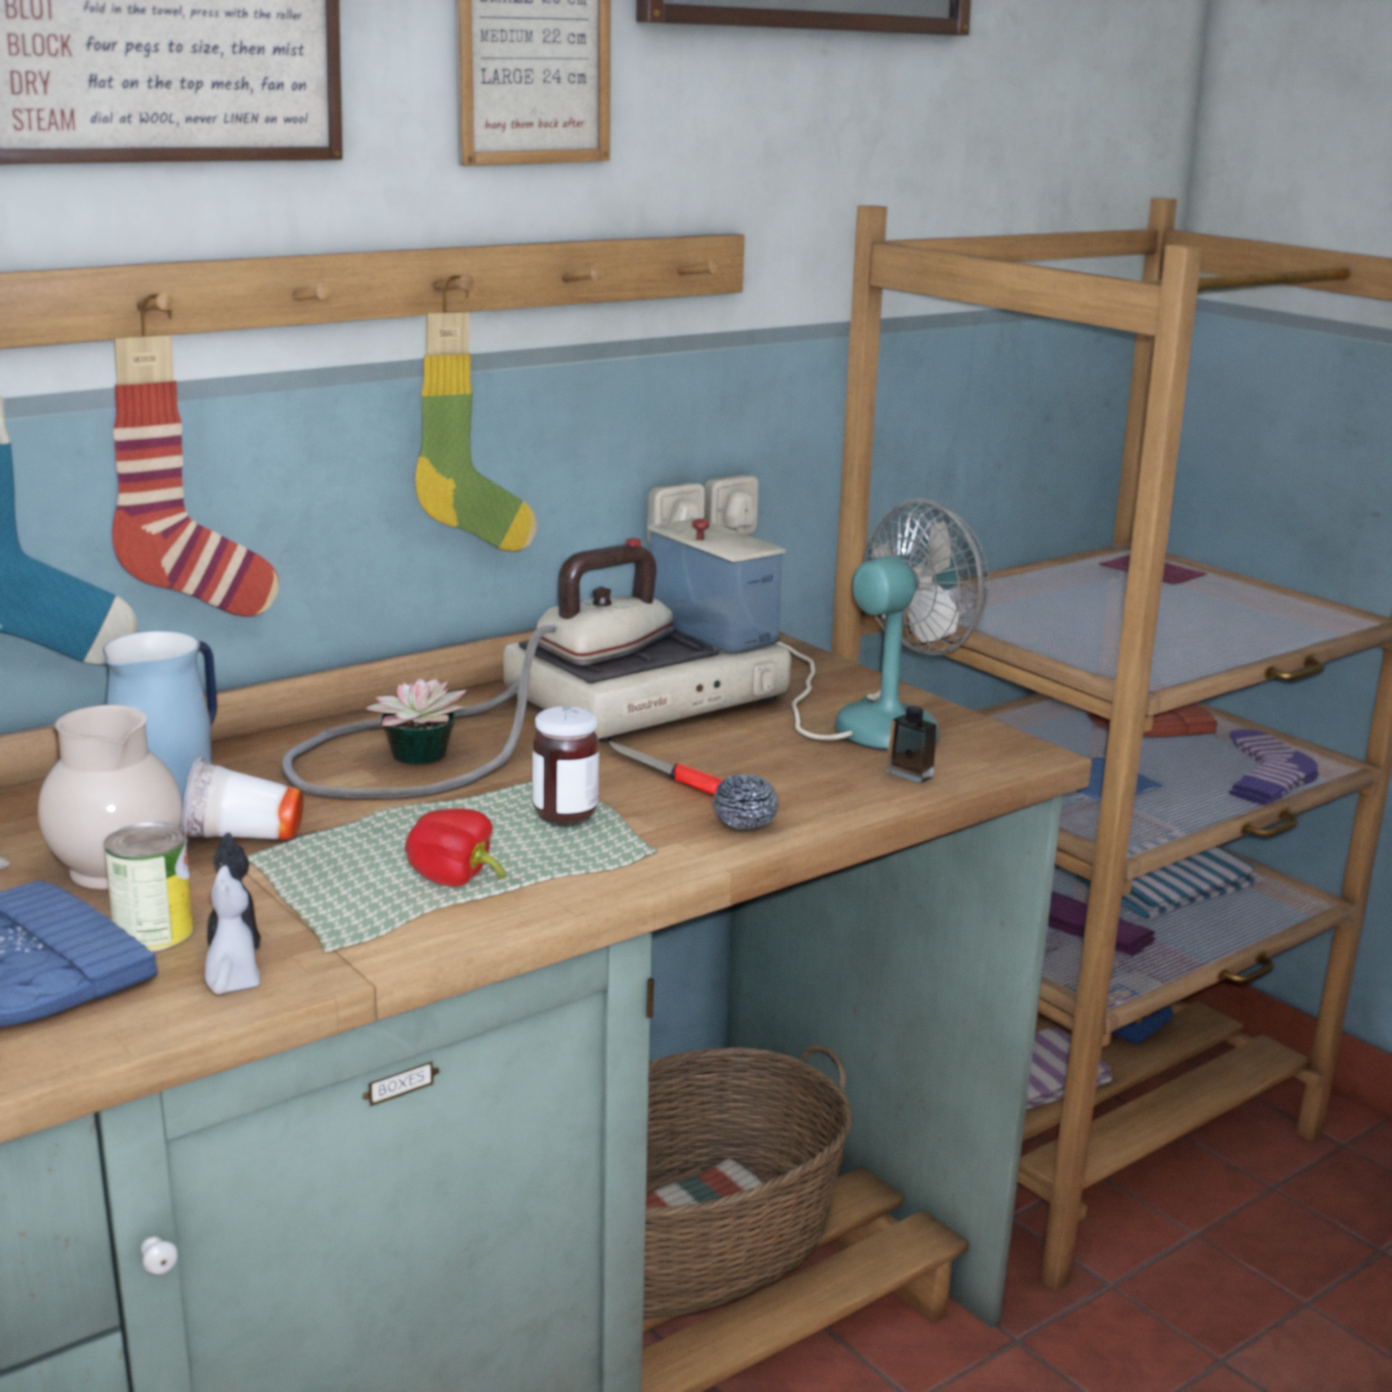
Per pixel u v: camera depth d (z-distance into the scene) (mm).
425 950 1670
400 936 1695
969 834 2346
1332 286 2631
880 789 2071
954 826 2052
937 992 2460
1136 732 2279
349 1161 1671
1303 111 2801
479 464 2293
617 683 2170
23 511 1942
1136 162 2902
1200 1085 2850
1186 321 2091
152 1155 1523
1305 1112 2966
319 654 2231
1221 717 2922
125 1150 1504
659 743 2188
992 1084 2405
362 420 2169
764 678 2291
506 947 1686
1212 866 2867
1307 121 2799
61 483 1959
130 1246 1536
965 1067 2443
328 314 2078
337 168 2049
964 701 3041
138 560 1970
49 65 1809
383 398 2178
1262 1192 2833
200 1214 1582
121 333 1931
